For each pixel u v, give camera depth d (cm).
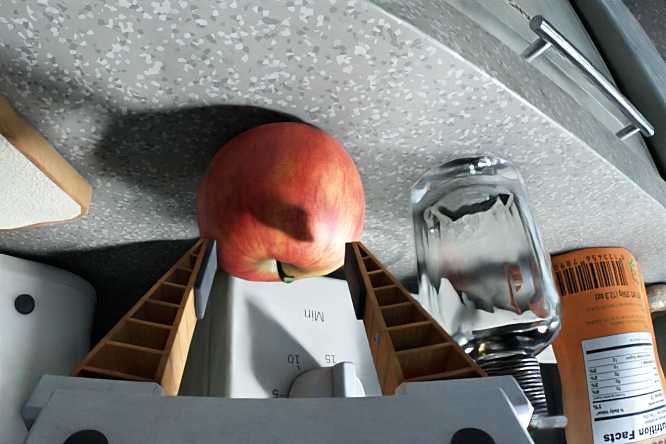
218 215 16.5
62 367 26.8
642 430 27.9
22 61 14.5
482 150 21.7
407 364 10.0
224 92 17.3
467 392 6.7
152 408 5.9
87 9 13.2
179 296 11.9
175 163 21.0
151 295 11.4
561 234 30.5
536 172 23.5
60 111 17.1
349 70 16.8
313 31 15.1
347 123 19.5
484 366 18.8
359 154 21.5
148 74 16.1
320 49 15.8
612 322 30.3
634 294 31.7
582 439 28.1
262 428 5.8
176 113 18.1
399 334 10.9
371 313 11.8
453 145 21.2
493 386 8.7
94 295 32.2
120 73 15.8
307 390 23.5
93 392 5.9
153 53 15.2
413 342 11.1
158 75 16.2
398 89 17.8
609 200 26.7
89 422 5.4
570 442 28.2
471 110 19.1
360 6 14.3
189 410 5.9
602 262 32.1
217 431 5.6
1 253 27.9
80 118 17.6
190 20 14.2
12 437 22.8
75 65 15.1
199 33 14.7
